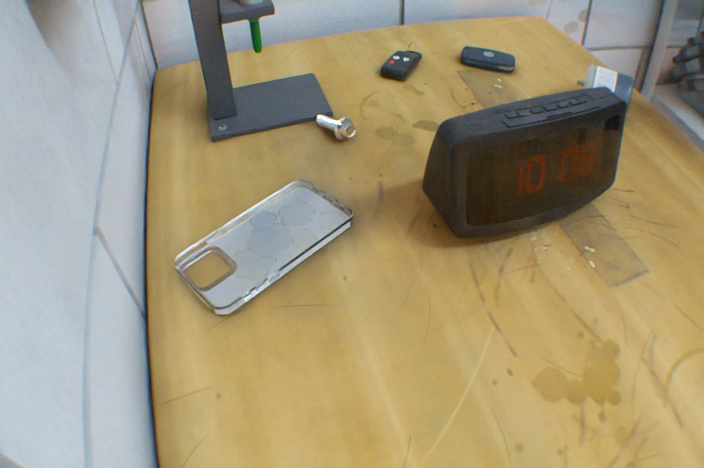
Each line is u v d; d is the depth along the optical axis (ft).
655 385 1.046
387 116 1.867
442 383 1.121
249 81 2.108
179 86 2.128
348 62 2.181
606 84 1.729
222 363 1.183
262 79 2.113
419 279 1.336
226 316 1.280
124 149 1.477
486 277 1.328
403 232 1.457
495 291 1.294
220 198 1.595
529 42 2.315
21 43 0.741
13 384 0.534
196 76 2.180
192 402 1.109
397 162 1.676
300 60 2.217
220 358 1.193
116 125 1.418
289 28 2.444
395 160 1.684
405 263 1.377
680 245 1.355
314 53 2.259
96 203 1.137
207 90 1.762
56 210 0.836
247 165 1.703
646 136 1.755
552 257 1.361
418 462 0.990
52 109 0.884
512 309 1.250
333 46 2.303
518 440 1.002
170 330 1.253
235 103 1.836
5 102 0.665
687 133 2.953
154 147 1.815
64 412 0.661
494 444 1.002
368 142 1.759
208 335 1.241
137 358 1.142
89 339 0.872
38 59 0.825
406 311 1.268
